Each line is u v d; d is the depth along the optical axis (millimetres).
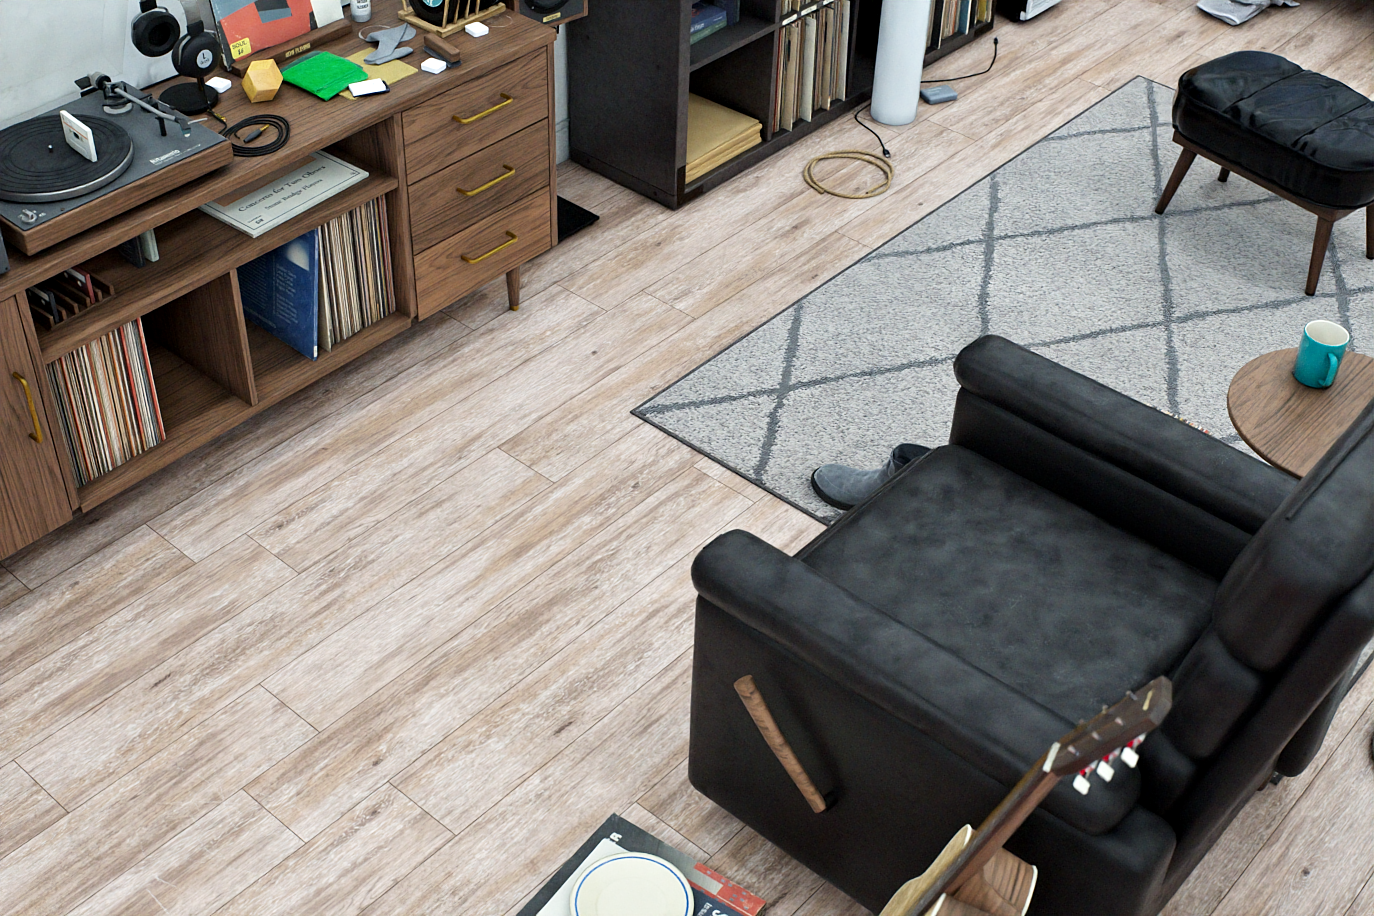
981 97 5065
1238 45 5402
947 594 2776
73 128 3066
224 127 3350
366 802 3008
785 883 2906
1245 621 2106
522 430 3810
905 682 2435
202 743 3097
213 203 3465
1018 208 4580
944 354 4064
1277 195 4683
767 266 4338
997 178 4696
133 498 3598
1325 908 2891
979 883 2144
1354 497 2067
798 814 2755
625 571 3476
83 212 3009
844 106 4932
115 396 3303
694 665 2758
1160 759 2348
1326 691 2100
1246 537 2808
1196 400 3960
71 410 3241
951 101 5040
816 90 4828
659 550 3527
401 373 3955
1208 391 3987
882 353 4060
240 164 3253
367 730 3135
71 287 3187
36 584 3393
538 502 3628
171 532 3522
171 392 3574
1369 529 2041
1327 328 3072
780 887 2899
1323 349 3015
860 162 4750
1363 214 4624
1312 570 2012
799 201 4582
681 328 4123
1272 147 4157
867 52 5159
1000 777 2358
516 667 3266
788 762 2626
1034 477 3054
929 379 3988
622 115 4472
